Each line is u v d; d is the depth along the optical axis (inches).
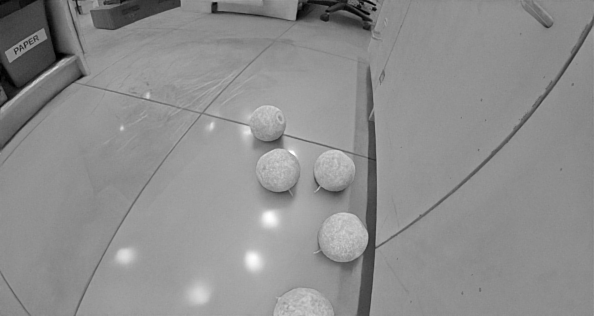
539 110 3.11
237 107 21.38
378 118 17.63
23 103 12.93
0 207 7.18
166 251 11.08
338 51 37.10
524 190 3.25
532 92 3.34
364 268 12.68
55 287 6.61
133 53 27.56
